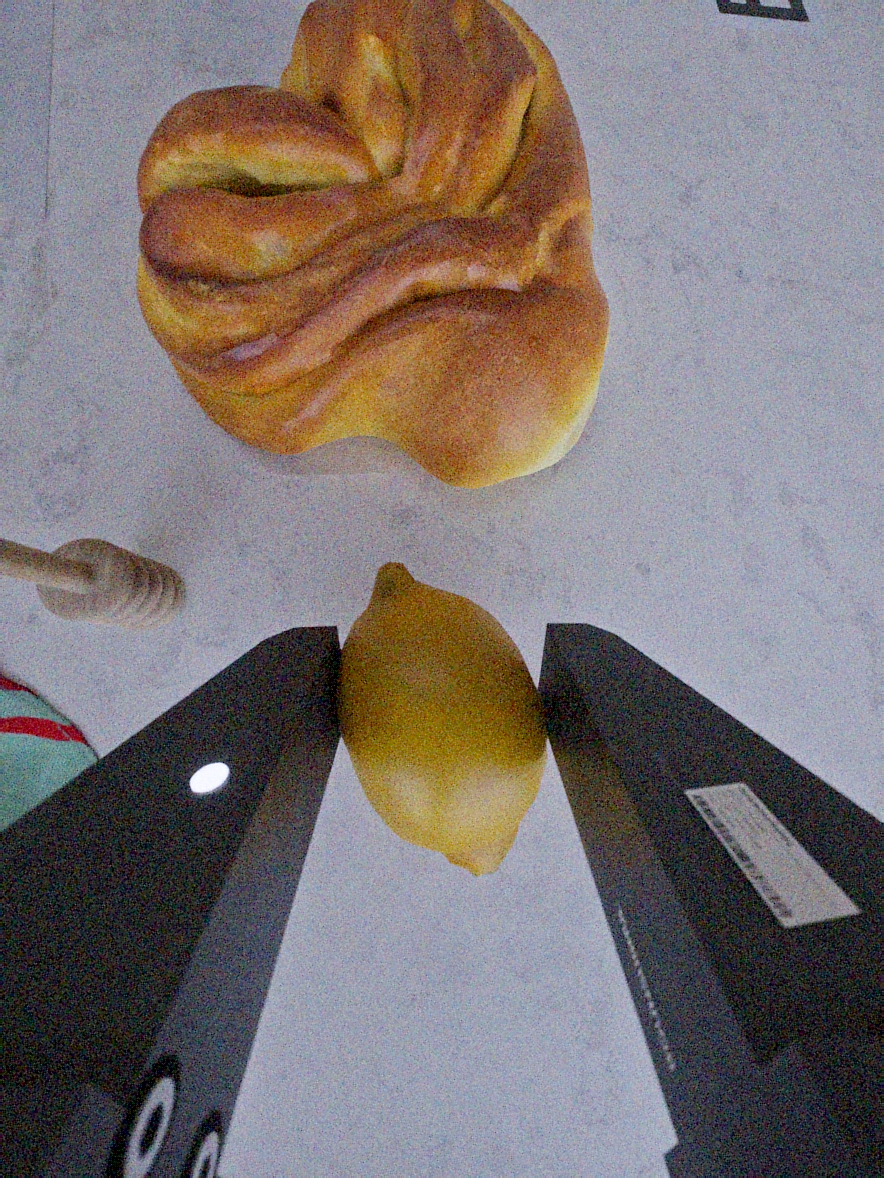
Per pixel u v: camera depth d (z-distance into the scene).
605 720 0.066
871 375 0.162
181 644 0.115
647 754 0.060
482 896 0.114
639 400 0.147
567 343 0.101
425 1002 0.108
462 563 0.129
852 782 0.133
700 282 0.159
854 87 0.190
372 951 0.108
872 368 0.163
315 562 0.124
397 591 0.090
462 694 0.075
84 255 0.131
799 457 0.151
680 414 0.148
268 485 0.126
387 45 0.098
